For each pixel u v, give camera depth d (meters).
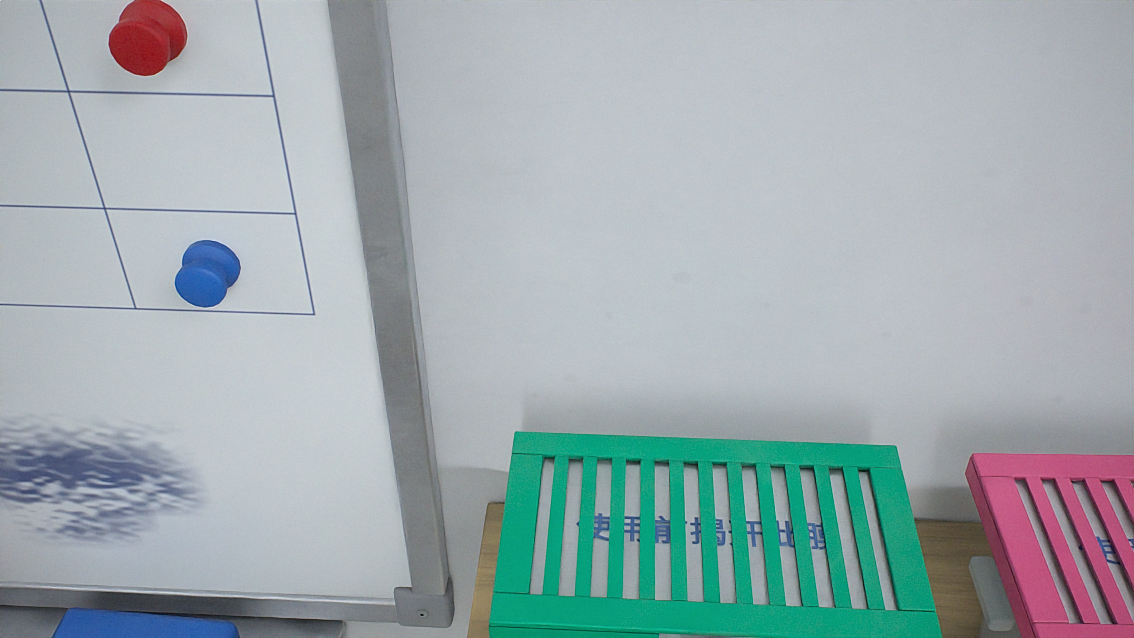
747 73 0.439
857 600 0.429
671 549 0.445
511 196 0.481
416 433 0.550
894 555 0.441
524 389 0.550
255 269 0.498
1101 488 0.469
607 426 0.562
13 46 0.437
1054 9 0.416
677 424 0.558
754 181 0.469
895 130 0.451
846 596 0.427
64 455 0.579
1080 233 0.476
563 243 0.495
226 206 0.478
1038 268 0.488
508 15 0.430
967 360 0.522
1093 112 0.441
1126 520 0.459
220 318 0.517
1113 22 0.418
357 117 0.444
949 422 0.547
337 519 0.599
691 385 0.542
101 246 0.495
